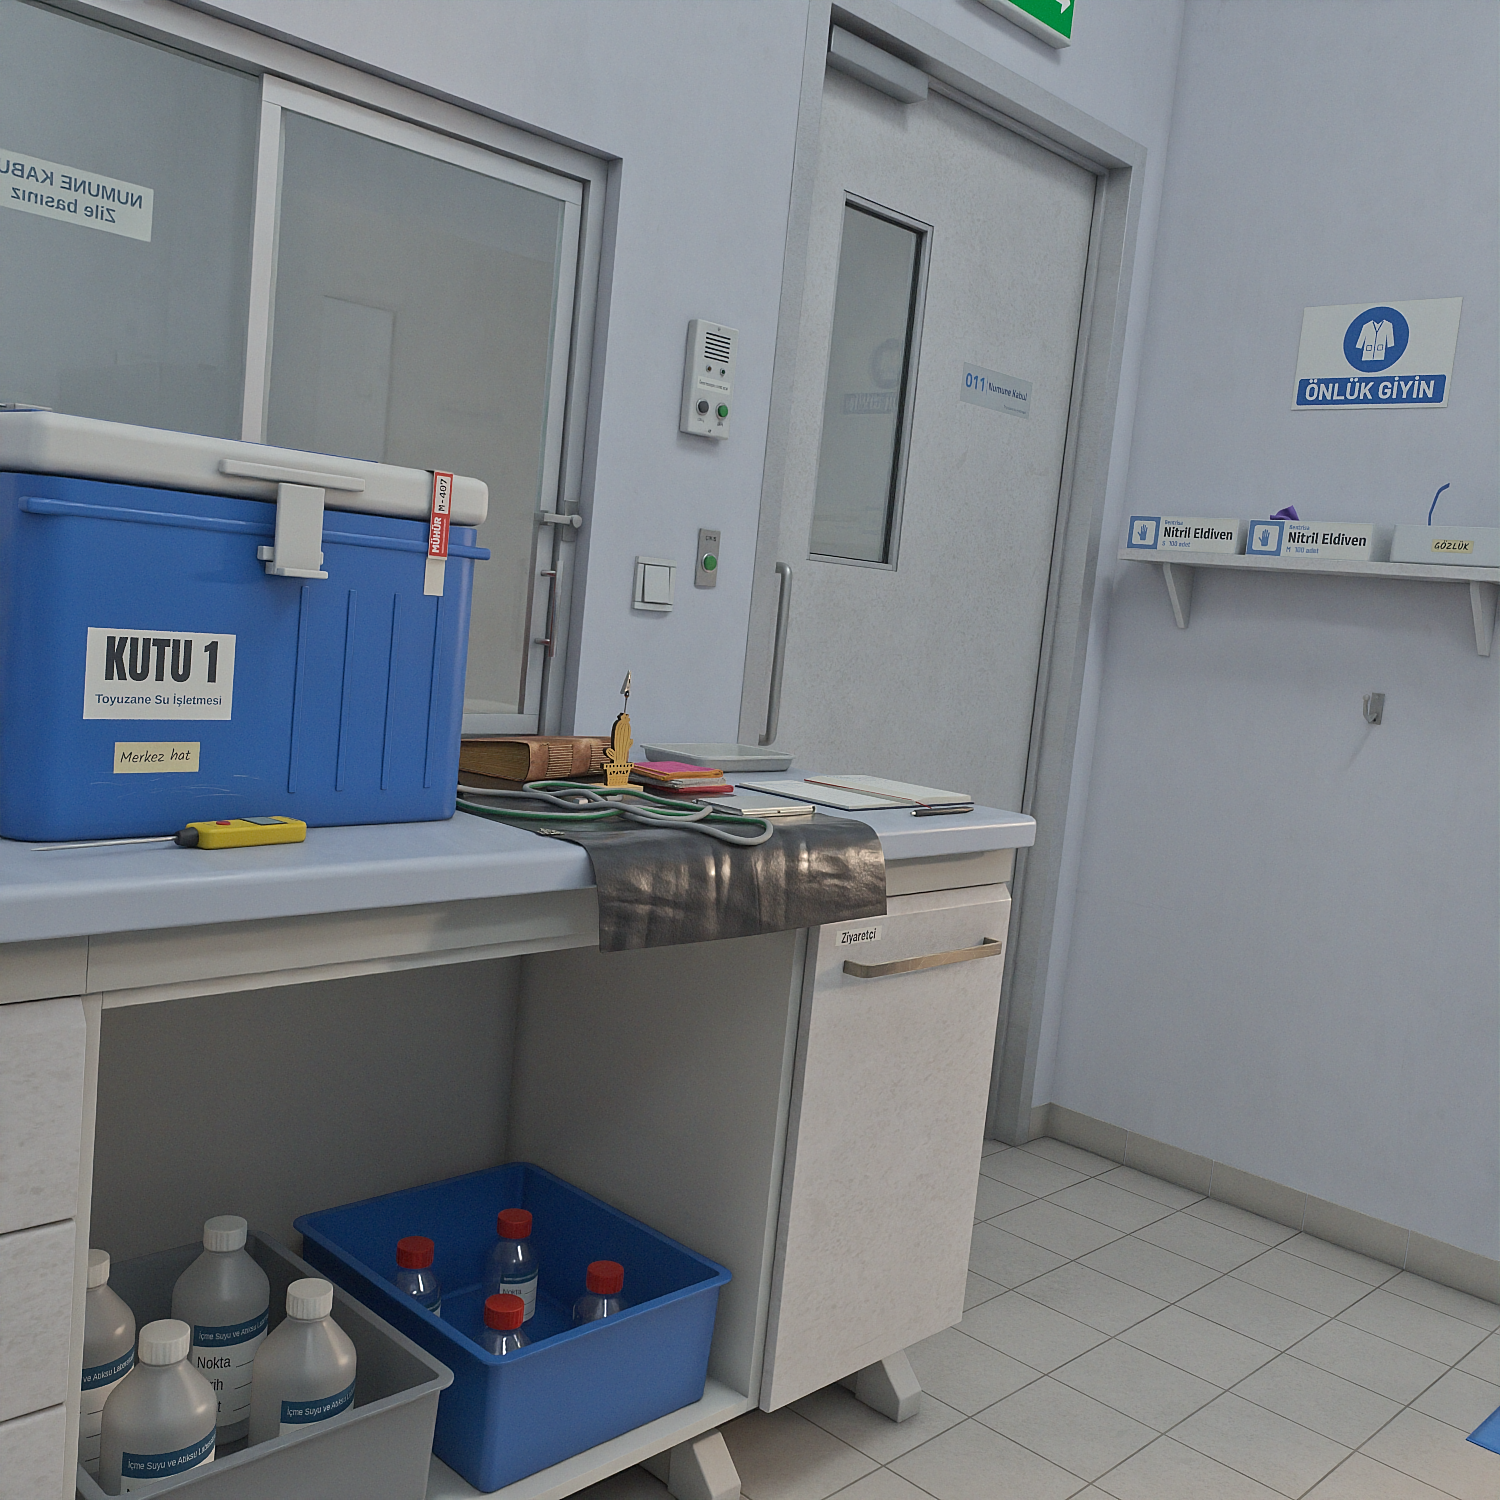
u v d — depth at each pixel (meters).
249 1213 1.864
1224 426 3.064
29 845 1.195
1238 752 3.048
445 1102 2.059
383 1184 2.004
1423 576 2.662
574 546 2.205
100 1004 1.162
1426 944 2.792
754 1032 1.798
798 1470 1.978
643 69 2.133
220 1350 1.584
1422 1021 2.799
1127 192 3.070
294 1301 1.475
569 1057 2.044
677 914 1.490
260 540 1.307
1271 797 3.000
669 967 1.902
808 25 2.349
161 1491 1.272
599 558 2.204
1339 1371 2.398
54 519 1.178
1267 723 3.005
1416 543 2.676
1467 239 2.732
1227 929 3.068
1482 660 2.720
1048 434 3.119
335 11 1.791
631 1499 1.879
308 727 1.369
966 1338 2.386
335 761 1.395
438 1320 1.605
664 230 2.203
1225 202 3.059
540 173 2.084
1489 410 2.708
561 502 2.184
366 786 1.425
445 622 1.465
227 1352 1.588
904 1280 1.980
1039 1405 2.203
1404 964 2.821
